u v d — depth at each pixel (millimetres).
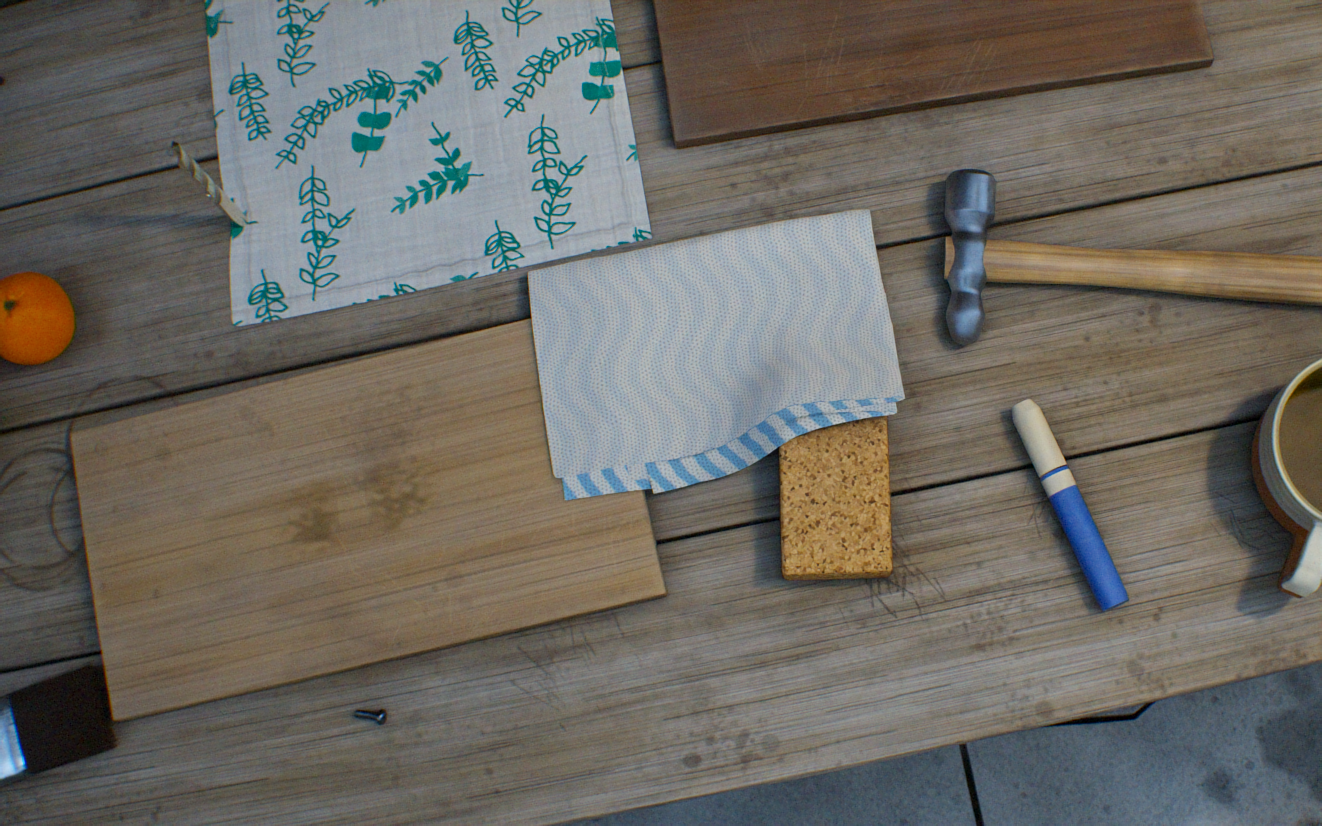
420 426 1037
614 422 1033
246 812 997
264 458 1033
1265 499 1022
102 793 999
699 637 1023
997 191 1087
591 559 1019
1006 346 1063
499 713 1012
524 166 1089
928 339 1064
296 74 1105
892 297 1071
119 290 1072
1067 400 1056
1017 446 1049
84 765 1003
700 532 1041
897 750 1008
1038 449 1030
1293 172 1090
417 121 1096
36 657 1018
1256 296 1053
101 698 1002
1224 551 1034
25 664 1018
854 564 1003
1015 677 1017
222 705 1012
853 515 1010
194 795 999
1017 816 1798
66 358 1062
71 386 1057
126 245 1079
